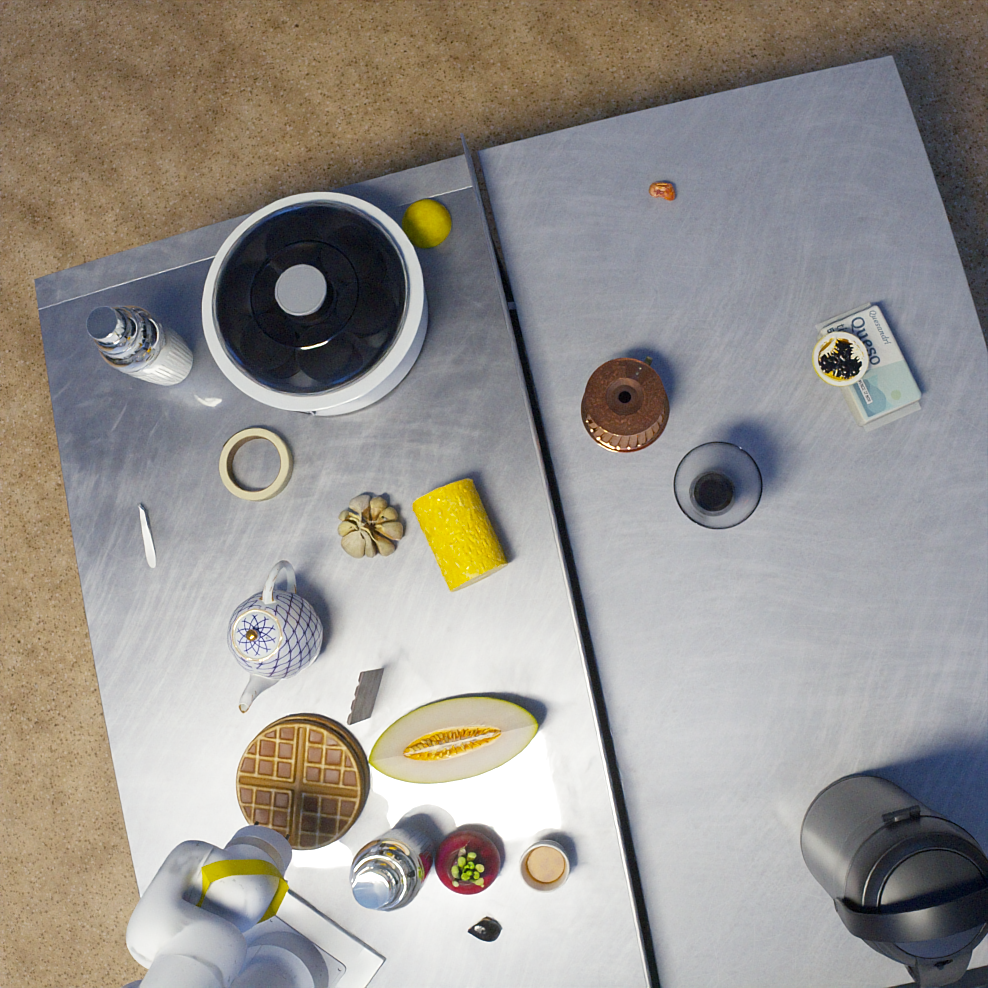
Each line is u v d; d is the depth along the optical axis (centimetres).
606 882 146.3
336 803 151.0
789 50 238.1
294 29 263.3
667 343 150.6
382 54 258.0
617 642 148.8
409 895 135.0
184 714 160.4
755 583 145.6
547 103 248.7
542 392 153.6
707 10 242.7
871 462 143.6
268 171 261.3
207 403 163.6
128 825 160.8
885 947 103.9
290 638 143.7
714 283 149.9
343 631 156.6
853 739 141.2
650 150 153.2
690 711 146.0
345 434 158.9
